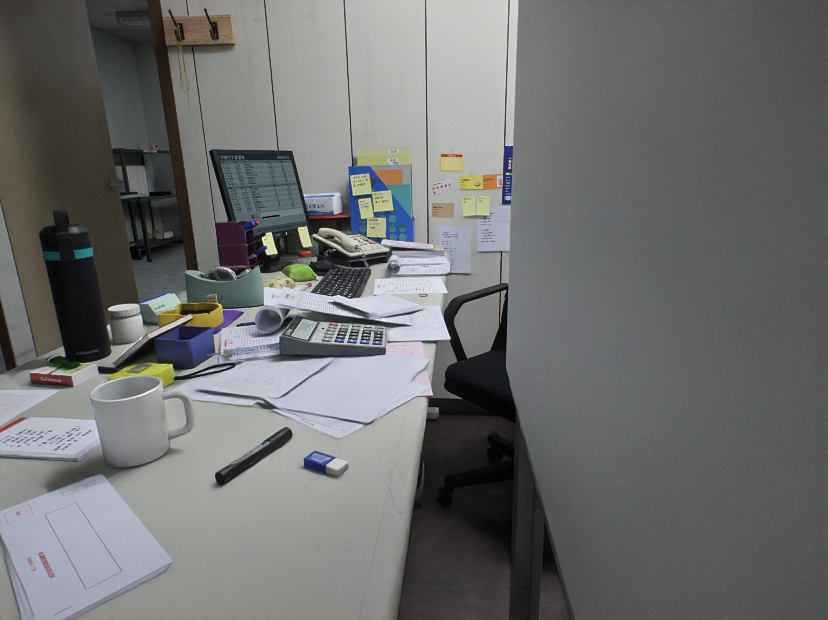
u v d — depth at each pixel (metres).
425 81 2.041
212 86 2.119
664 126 0.211
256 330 1.207
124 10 5.791
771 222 0.142
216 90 2.121
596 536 0.309
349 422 0.783
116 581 0.492
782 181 0.137
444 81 2.035
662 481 0.213
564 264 0.393
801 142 0.130
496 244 2.185
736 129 0.159
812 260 0.126
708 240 0.175
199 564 0.515
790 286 0.134
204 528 0.565
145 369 0.908
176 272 5.774
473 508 1.764
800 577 0.131
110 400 0.650
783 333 0.136
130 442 0.669
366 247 1.969
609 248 0.282
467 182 2.128
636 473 0.242
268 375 0.950
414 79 2.043
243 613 0.458
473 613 1.360
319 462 0.662
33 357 2.649
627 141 0.255
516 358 0.676
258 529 0.561
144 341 0.991
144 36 6.942
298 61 2.063
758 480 0.148
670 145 0.205
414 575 1.486
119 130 6.961
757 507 0.148
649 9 0.229
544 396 0.476
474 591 1.428
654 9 0.223
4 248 2.484
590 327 0.320
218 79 2.109
